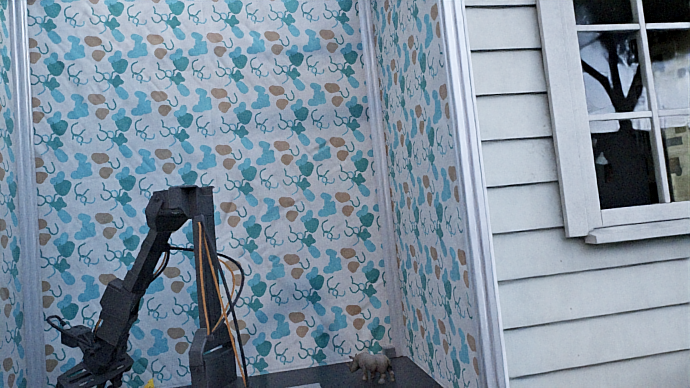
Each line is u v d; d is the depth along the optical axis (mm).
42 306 1212
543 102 1677
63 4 1284
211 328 877
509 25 1677
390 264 1341
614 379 1632
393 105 1257
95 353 1014
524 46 1672
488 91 1635
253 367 1286
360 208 1371
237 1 1362
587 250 1652
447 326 1007
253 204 1322
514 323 1581
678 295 1693
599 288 1650
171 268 1273
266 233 1321
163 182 1288
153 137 1294
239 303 1294
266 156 1339
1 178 1129
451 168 917
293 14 1386
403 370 1204
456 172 820
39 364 1176
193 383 870
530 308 1599
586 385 1613
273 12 1377
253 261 1309
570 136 1647
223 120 1328
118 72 1293
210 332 876
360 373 1214
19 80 1229
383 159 1363
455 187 906
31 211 1202
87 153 1263
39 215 1231
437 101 958
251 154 1333
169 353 1255
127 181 1273
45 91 1259
